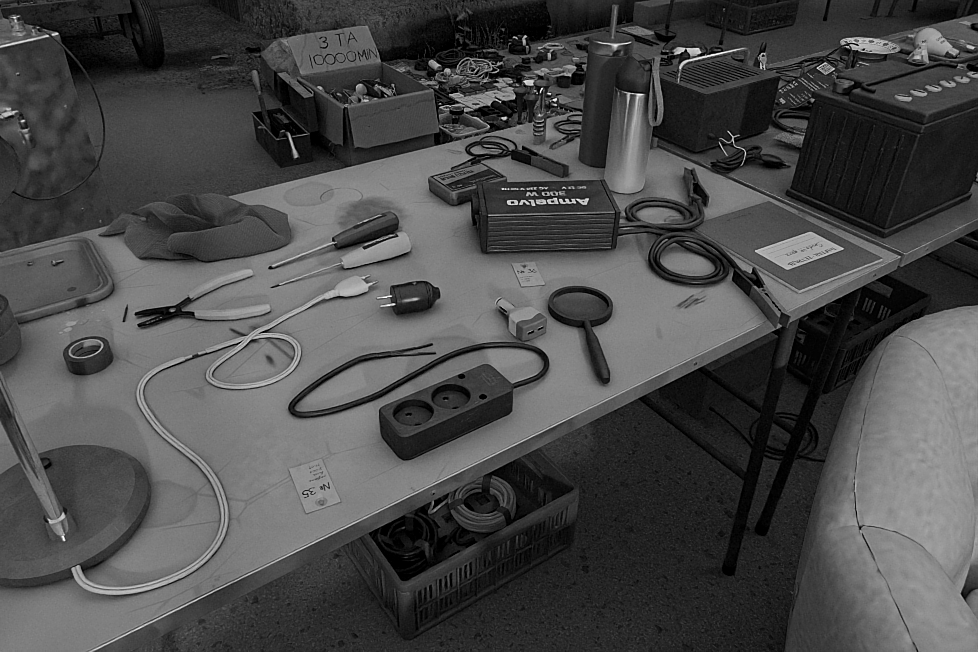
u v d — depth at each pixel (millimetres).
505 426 777
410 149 3186
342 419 783
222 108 3653
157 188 2923
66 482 668
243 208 1128
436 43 4521
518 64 4285
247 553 645
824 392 1968
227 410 792
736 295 985
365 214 1157
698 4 5211
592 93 1249
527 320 895
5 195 610
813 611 946
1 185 606
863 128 1090
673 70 1407
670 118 1381
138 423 774
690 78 1368
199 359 861
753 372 1919
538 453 1547
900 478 904
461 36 4646
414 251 1068
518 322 891
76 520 637
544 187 1099
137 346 880
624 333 913
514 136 1425
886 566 853
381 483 712
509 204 1053
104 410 790
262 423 776
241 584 629
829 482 966
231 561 638
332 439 759
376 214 1157
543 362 865
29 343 882
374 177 1268
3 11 3536
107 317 927
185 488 704
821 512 952
